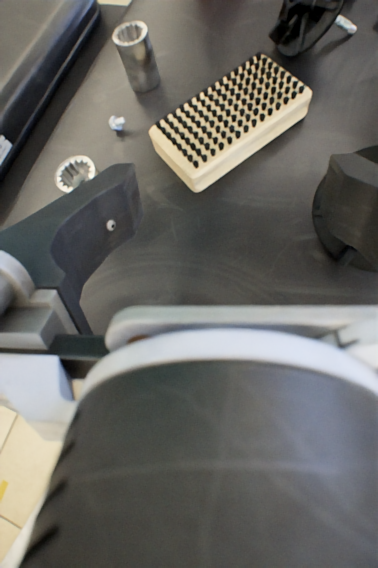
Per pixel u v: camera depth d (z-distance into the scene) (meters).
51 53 0.352
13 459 1.012
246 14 0.310
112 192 0.115
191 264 0.233
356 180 0.104
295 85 0.238
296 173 0.245
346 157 0.118
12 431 1.041
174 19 0.321
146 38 0.253
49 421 0.056
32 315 0.070
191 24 0.315
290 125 0.256
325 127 0.255
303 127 0.258
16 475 0.995
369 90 0.262
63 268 0.094
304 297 0.215
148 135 0.276
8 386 0.062
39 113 0.362
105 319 0.229
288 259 0.224
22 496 0.973
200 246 0.236
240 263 0.229
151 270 0.236
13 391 0.061
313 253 0.223
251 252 0.230
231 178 0.251
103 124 0.288
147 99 0.290
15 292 0.069
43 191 0.274
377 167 0.109
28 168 0.348
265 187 0.244
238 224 0.238
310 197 0.237
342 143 0.248
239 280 0.225
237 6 0.316
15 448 1.022
